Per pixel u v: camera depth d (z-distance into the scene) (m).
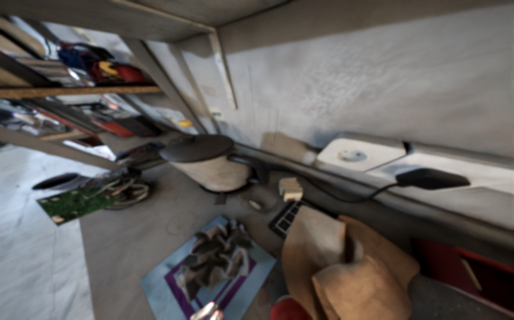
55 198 0.210
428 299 0.148
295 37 0.119
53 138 0.681
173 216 0.242
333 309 0.127
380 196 0.239
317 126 0.194
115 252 0.191
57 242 0.762
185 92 0.323
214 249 0.183
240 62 0.170
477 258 0.158
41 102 0.562
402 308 0.133
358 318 0.122
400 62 0.099
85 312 0.527
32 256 0.701
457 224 0.196
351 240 0.188
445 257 0.158
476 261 0.167
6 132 0.202
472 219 0.183
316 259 0.178
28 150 1.838
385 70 0.106
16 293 0.577
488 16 0.069
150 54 0.263
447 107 0.106
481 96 0.092
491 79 0.084
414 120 0.125
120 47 0.302
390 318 0.129
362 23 0.092
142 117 0.617
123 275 0.168
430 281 0.161
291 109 0.193
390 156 0.138
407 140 0.144
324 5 0.094
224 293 0.152
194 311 0.140
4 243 0.759
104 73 0.366
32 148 0.231
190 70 0.239
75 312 0.527
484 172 0.105
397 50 0.094
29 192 1.119
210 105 0.312
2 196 1.081
